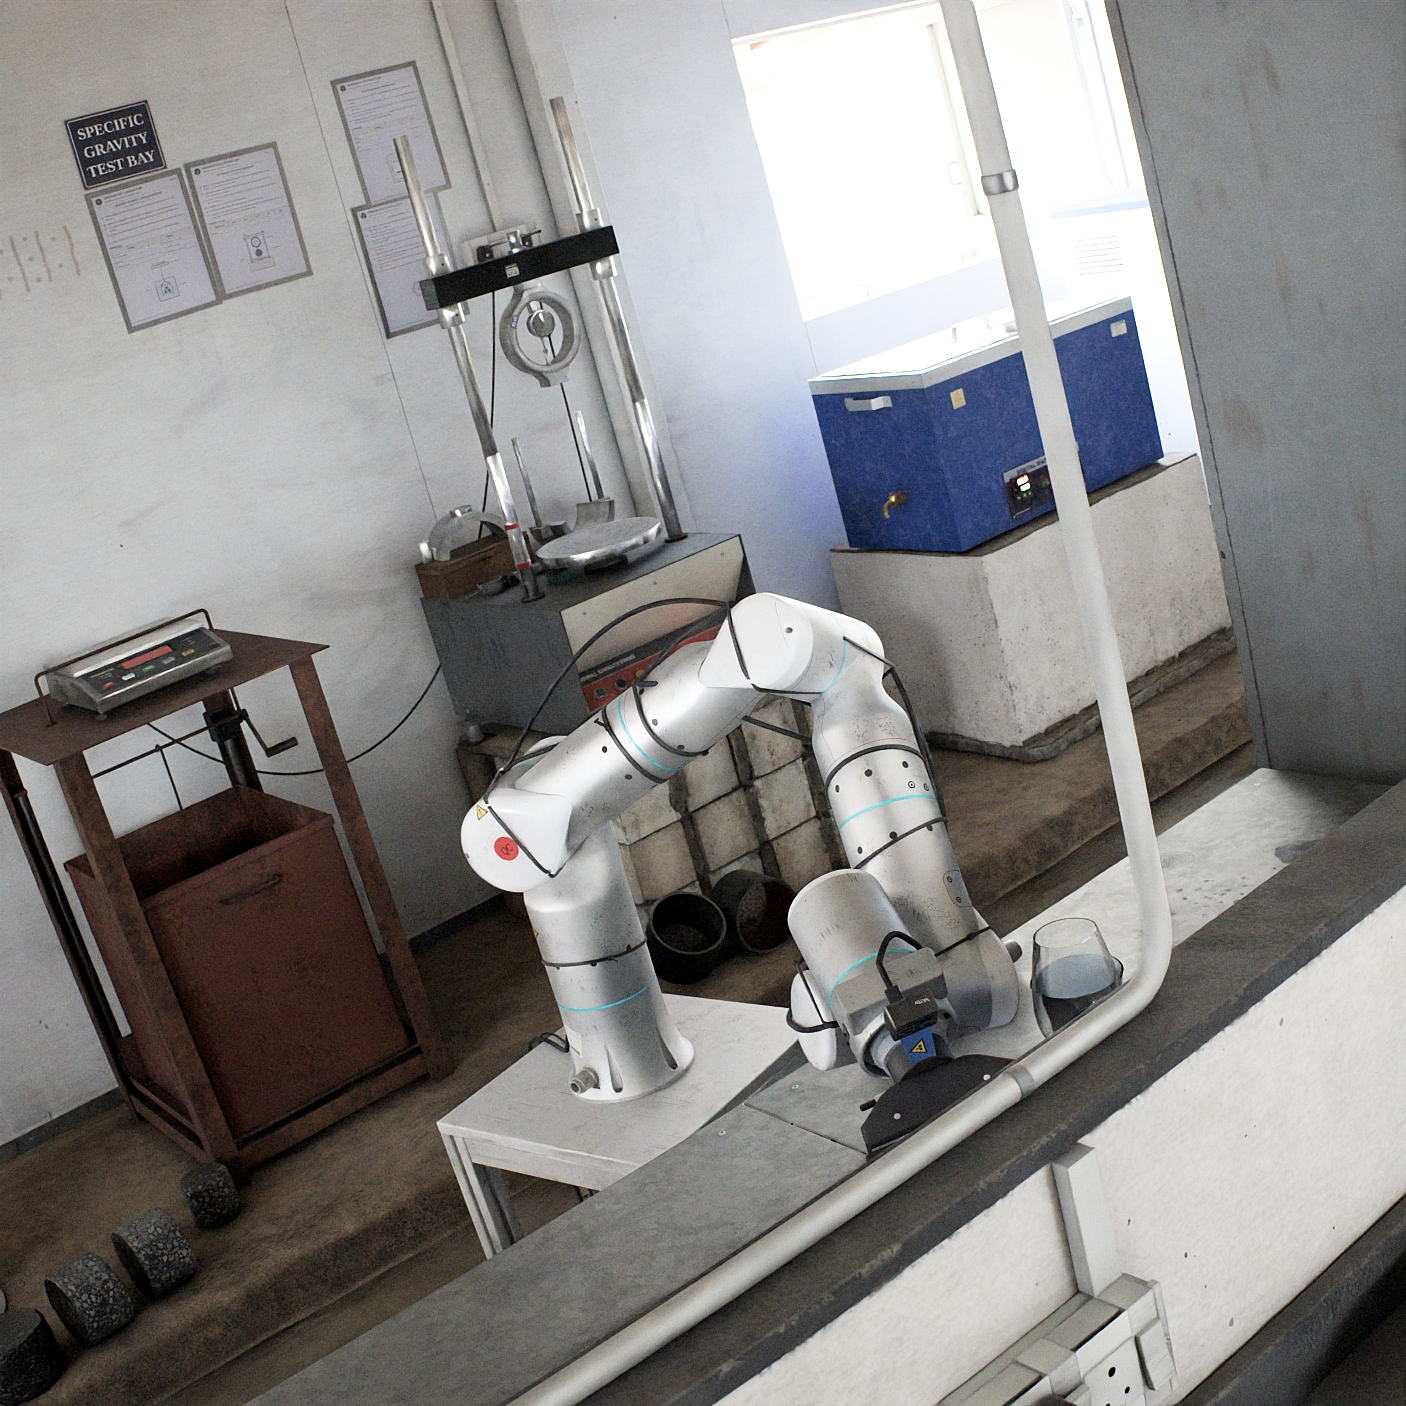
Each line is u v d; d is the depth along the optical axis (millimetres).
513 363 4037
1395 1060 1369
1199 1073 1223
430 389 4479
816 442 5201
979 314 5531
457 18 4421
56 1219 3686
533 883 2107
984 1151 1130
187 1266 3289
